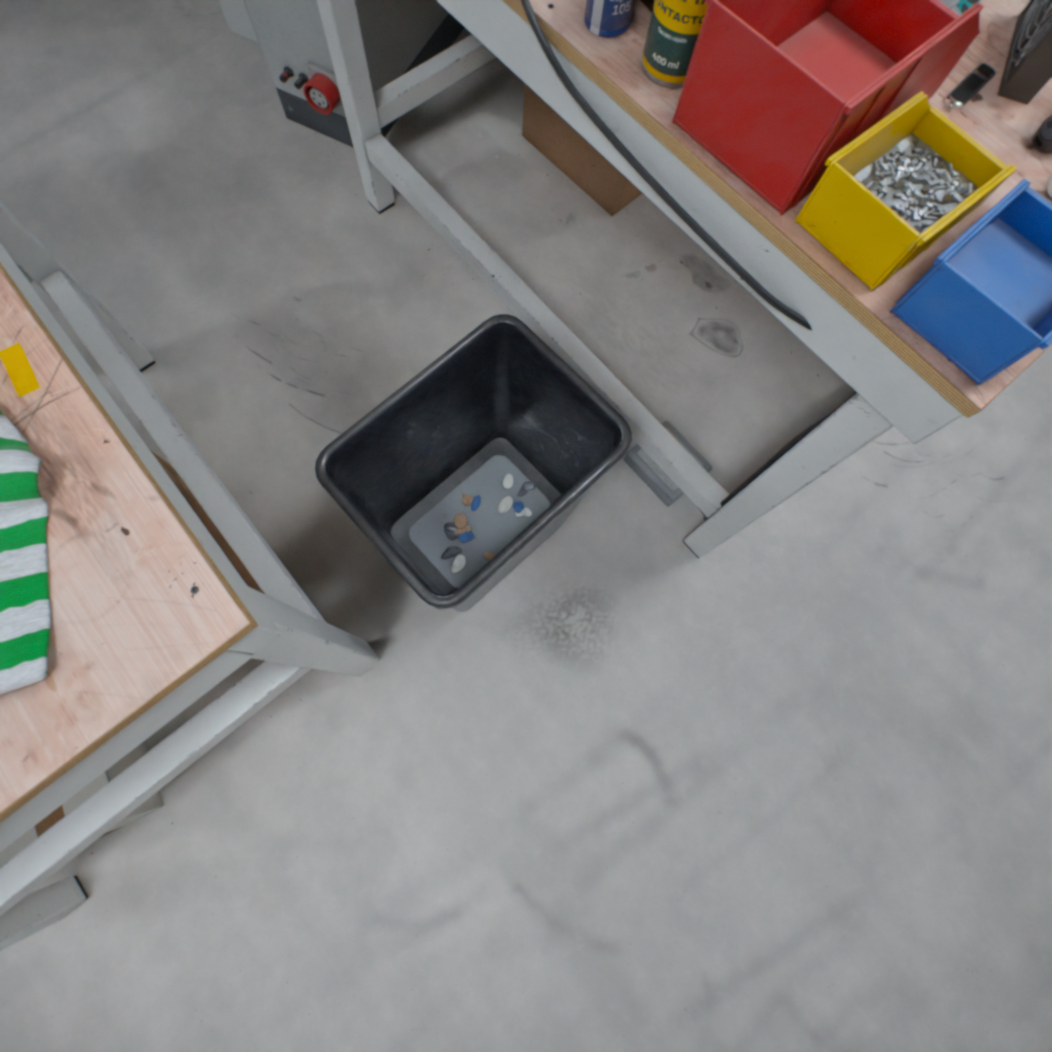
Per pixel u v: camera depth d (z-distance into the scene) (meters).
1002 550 1.369
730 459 1.419
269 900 1.156
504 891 1.166
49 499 0.540
